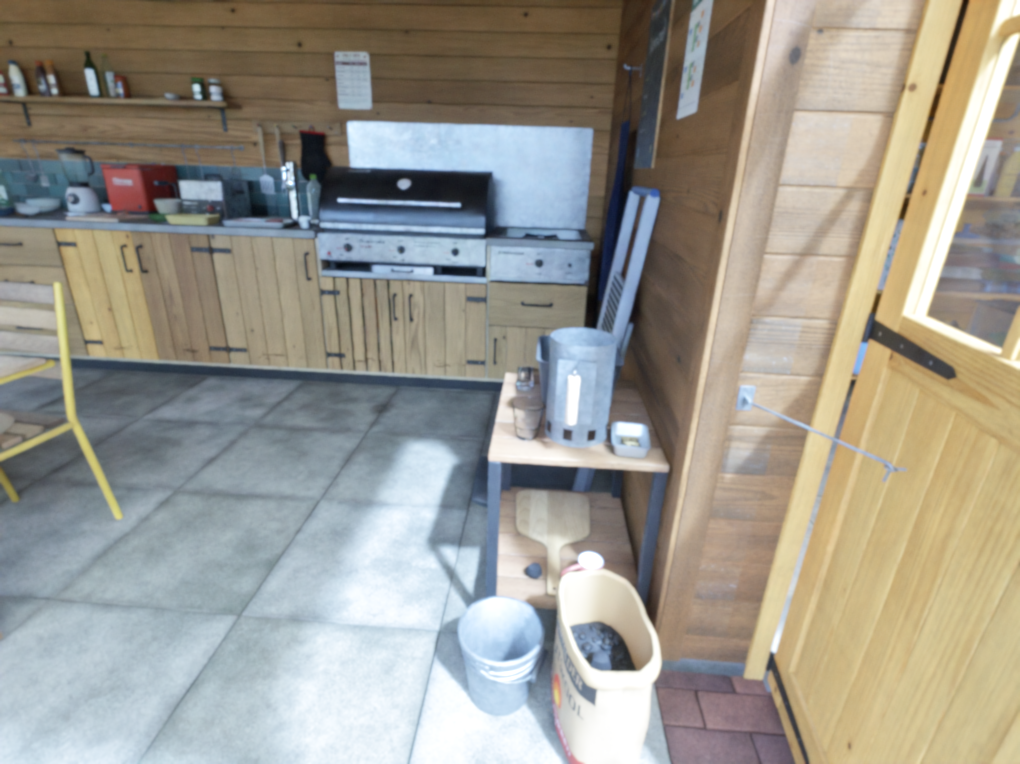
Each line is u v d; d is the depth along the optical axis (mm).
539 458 1306
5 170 3516
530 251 2837
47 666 1403
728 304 1064
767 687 1408
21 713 1283
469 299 2951
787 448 1186
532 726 1293
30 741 1223
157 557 1800
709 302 1088
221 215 3070
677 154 1484
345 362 3149
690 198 1324
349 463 2405
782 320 1081
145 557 1798
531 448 1348
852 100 930
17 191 3563
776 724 1317
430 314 3002
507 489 1988
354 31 3085
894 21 884
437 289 2946
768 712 1346
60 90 3203
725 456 1204
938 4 862
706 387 1133
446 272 3036
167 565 1766
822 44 903
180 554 1817
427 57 3108
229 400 2998
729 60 1087
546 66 3081
